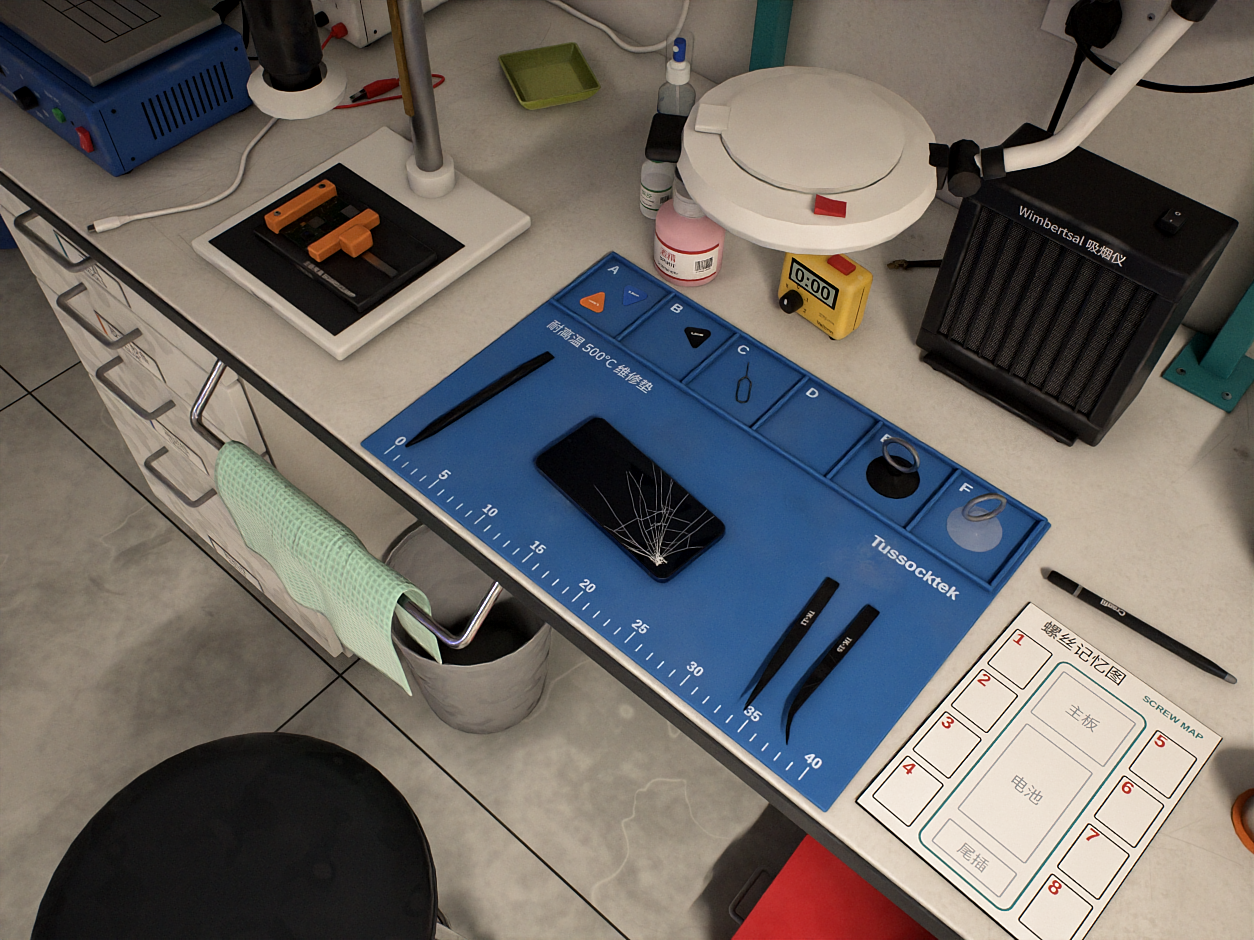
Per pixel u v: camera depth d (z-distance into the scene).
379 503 1.420
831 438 0.904
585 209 1.067
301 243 0.981
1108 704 0.773
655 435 0.901
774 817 1.520
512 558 0.829
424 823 1.503
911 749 0.750
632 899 1.451
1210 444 0.915
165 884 0.925
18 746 1.554
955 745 0.752
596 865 1.476
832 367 0.955
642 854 1.486
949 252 0.877
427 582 1.545
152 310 1.104
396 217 1.025
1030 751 0.751
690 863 1.481
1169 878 0.707
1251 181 0.883
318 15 1.196
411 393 0.926
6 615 1.673
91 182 1.071
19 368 1.959
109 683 1.612
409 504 0.874
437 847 1.485
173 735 1.568
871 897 1.336
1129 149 0.933
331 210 1.007
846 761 0.742
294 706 1.598
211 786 0.976
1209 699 0.780
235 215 1.023
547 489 0.867
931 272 1.028
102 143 1.034
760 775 0.744
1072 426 0.902
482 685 1.422
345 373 0.937
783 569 0.829
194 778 0.981
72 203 1.053
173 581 1.714
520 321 0.973
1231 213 0.909
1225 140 0.877
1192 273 0.757
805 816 0.728
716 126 0.682
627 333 0.962
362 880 0.932
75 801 1.510
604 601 0.809
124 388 1.398
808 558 0.836
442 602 1.598
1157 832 0.722
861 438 0.905
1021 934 0.682
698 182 0.672
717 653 0.787
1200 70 0.857
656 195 1.037
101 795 1.516
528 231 1.047
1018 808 0.728
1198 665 0.790
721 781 1.548
